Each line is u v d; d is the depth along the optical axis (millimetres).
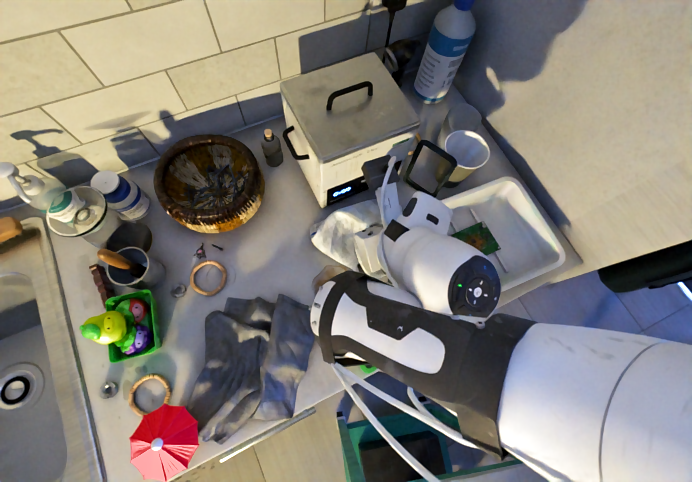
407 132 581
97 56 509
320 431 1385
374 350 294
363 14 650
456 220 728
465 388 215
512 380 206
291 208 721
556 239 679
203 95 652
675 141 488
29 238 668
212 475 1317
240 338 613
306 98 572
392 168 484
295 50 654
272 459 1344
